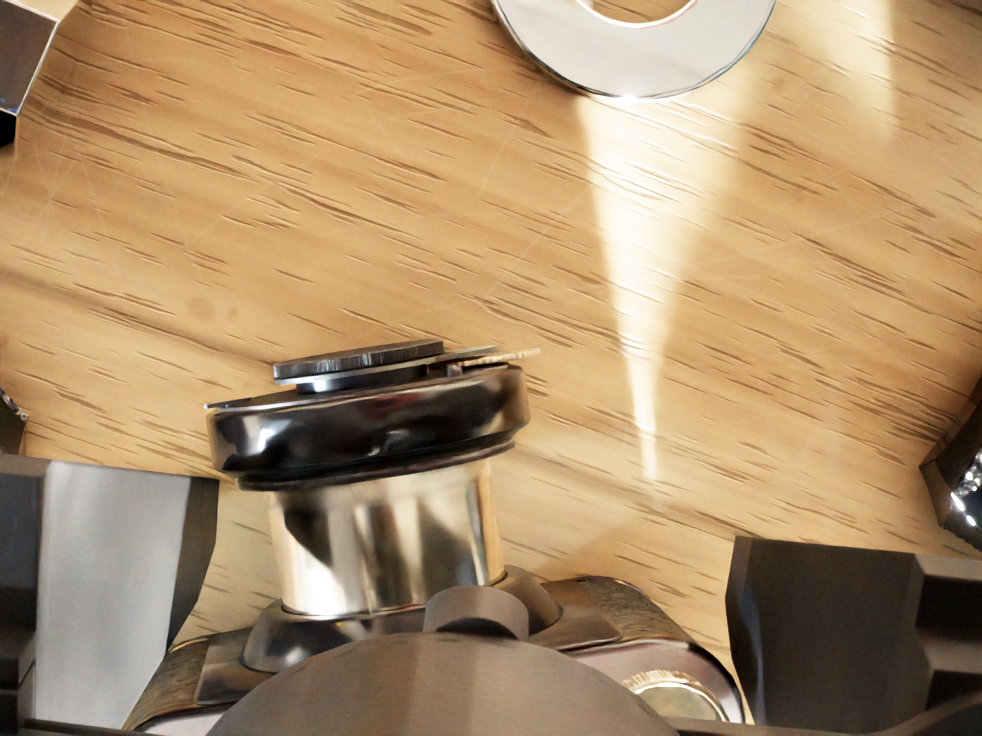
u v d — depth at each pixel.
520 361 0.298
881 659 0.197
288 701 0.162
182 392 0.298
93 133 0.287
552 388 0.299
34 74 0.257
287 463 0.254
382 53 0.285
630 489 0.304
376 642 0.167
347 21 0.284
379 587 0.260
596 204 0.292
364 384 0.263
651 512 0.305
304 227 0.292
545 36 0.282
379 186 0.290
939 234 0.294
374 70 0.286
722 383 0.300
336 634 0.258
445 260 0.294
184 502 0.246
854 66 0.287
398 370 0.264
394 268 0.294
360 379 0.263
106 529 0.217
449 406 0.252
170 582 0.246
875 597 0.200
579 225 0.293
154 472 0.231
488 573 0.266
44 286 0.293
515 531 0.305
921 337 0.298
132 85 0.286
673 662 0.248
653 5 0.284
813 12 0.284
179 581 0.250
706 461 0.303
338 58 0.285
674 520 0.305
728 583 0.266
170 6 0.283
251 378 0.298
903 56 0.286
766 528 0.306
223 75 0.285
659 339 0.298
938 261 0.295
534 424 0.301
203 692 0.257
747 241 0.294
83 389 0.298
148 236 0.292
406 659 0.162
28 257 0.292
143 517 0.230
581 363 0.298
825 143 0.290
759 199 0.292
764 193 0.292
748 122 0.289
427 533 0.260
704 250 0.294
